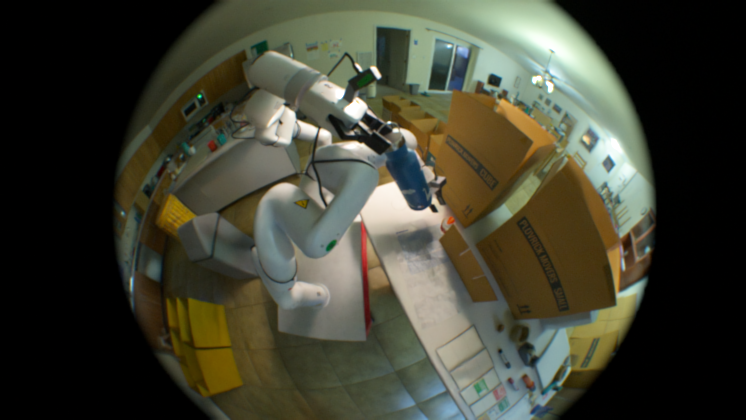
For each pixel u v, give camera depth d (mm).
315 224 214
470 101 346
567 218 194
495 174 399
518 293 389
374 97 3371
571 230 185
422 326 434
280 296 328
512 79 3849
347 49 2196
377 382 715
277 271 252
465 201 580
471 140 434
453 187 623
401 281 523
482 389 240
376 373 766
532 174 2063
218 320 674
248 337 763
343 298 607
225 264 733
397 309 1072
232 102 1831
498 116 289
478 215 540
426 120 1554
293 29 1242
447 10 950
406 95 3586
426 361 820
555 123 2034
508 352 323
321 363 778
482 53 2770
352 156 246
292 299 340
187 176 633
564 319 228
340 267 682
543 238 281
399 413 506
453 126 480
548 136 333
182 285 753
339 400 574
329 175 240
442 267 549
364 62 2611
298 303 363
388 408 547
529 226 325
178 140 1212
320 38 1717
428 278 528
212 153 757
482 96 445
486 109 312
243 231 1355
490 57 2899
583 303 118
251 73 123
